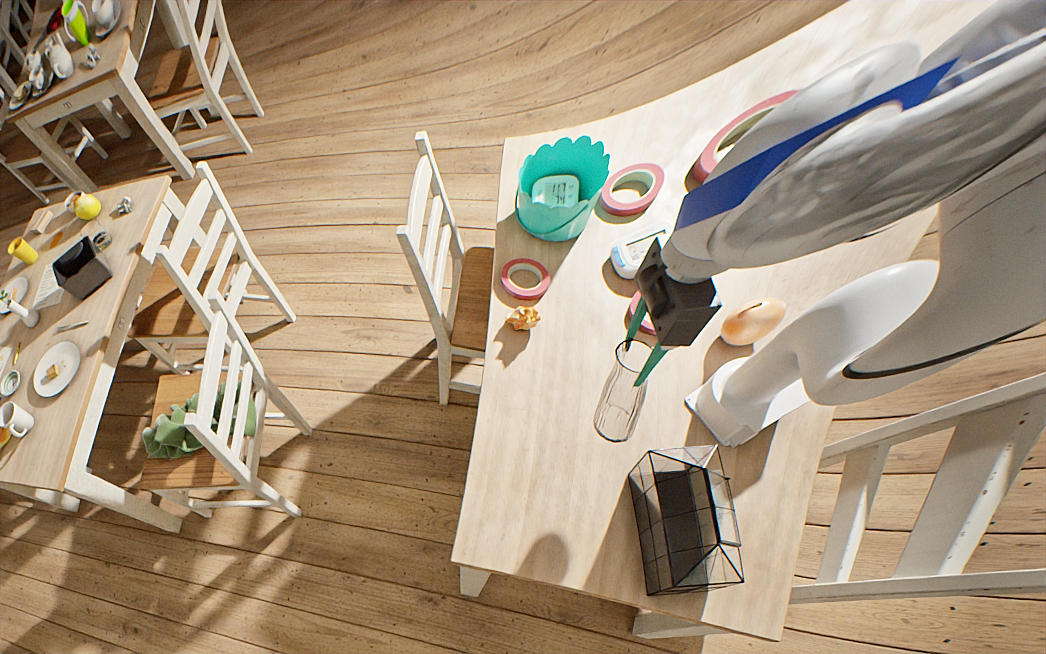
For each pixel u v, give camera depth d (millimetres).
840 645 1148
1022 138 332
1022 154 340
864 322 524
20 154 2378
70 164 2343
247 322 2113
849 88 339
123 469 2319
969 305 417
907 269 516
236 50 2334
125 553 2272
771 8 1365
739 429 721
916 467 1127
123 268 1460
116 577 2282
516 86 1649
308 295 2001
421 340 1788
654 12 1483
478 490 991
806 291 733
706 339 789
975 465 681
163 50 2609
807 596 823
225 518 2076
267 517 2000
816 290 728
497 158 1668
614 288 870
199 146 2361
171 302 1731
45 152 2222
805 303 732
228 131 2292
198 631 2087
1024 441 663
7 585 2583
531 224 918
